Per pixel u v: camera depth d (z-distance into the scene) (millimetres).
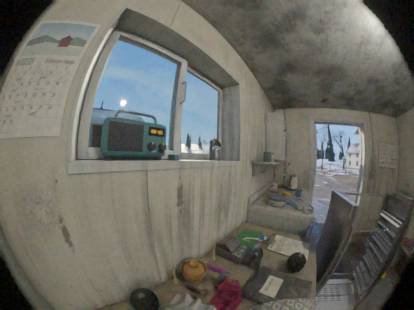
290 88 1205
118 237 289
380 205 642
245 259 557
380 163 697
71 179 191
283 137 1306
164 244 426
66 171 180
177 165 458
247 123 963
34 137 94
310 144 1606
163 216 424
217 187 681
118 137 315
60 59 89
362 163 1017
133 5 163
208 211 634
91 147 307
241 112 868
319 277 398
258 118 1203
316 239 1464
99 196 254
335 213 532
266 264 524
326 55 472
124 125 325
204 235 623
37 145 105
